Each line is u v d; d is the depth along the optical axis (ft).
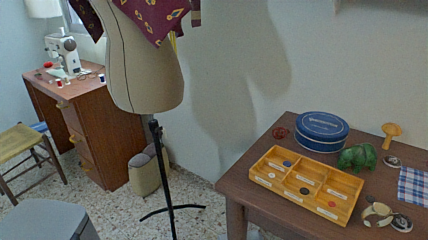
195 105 4.571
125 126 5.198
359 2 2.370
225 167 4.816
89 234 2.427
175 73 2.698
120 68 2.545
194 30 3.829
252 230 4.491
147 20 2.103
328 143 2.447
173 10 1.998
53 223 2.245
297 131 2.672
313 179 2.062
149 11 2.052
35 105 5.924
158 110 2.717
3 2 6.032
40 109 5.921
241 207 2.250
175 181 5.686
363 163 2.182
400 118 2.584
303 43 2.911
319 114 2.824
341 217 1.726
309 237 1.747
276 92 3.420
